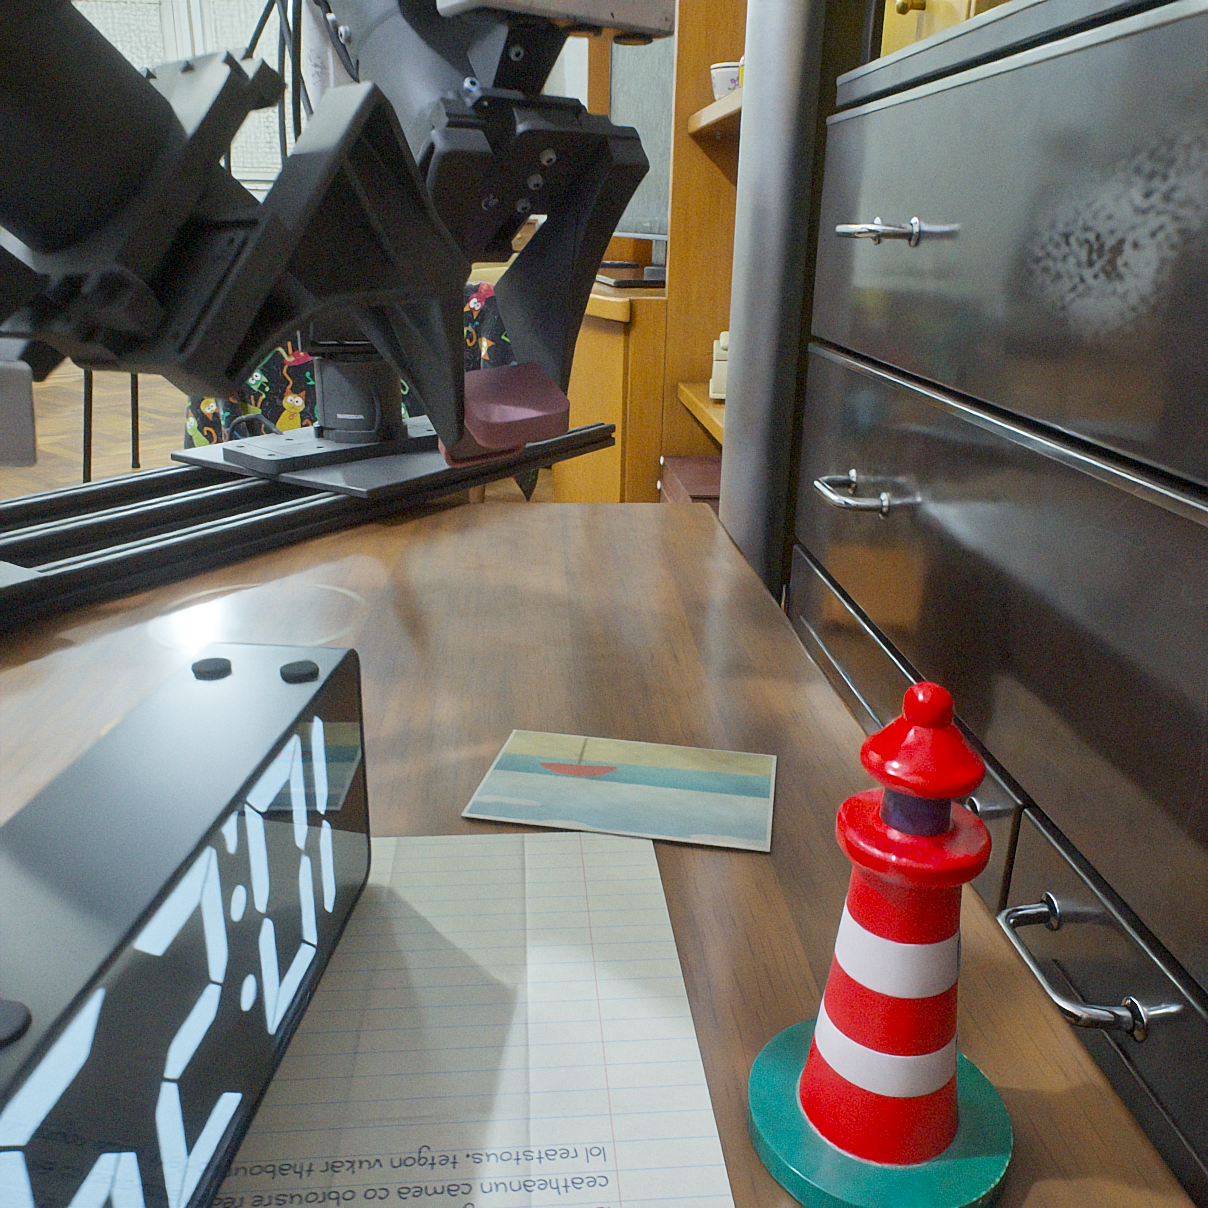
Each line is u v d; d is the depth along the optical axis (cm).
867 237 59.5
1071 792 43.0
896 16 67.8
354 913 31.7
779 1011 28.2
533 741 42.3
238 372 28.2
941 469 55.7
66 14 26.9
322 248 31.7
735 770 40.3
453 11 36.1
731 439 87.4
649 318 165.3
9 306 28.0
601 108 255.9
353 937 30.6
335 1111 24.7
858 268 68.8
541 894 32.8
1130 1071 38.7
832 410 74.7
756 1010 28.2
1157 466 37.2
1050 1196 23.0
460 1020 27.5
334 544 67.4
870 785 39.7
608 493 181.3
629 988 28.8
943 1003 22.1
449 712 44.8
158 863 20.2
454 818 36.9
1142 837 38.2
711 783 39.3
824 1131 23.3
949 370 54.6
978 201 51.1
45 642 51.2
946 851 21.0
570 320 45.8
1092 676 41.3
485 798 37.9
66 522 63.5
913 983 21.7
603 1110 24.9
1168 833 36.6
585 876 33.7
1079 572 42.2
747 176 80.7
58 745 41.4
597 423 98.1
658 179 199.1
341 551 66.0
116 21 655.0
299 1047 26.5
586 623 55.1
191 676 28.3
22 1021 16.0
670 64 186.8
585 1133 24.2
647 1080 25.8
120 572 57.8
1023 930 47.2
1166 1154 36.6
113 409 433.1
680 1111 24.9
